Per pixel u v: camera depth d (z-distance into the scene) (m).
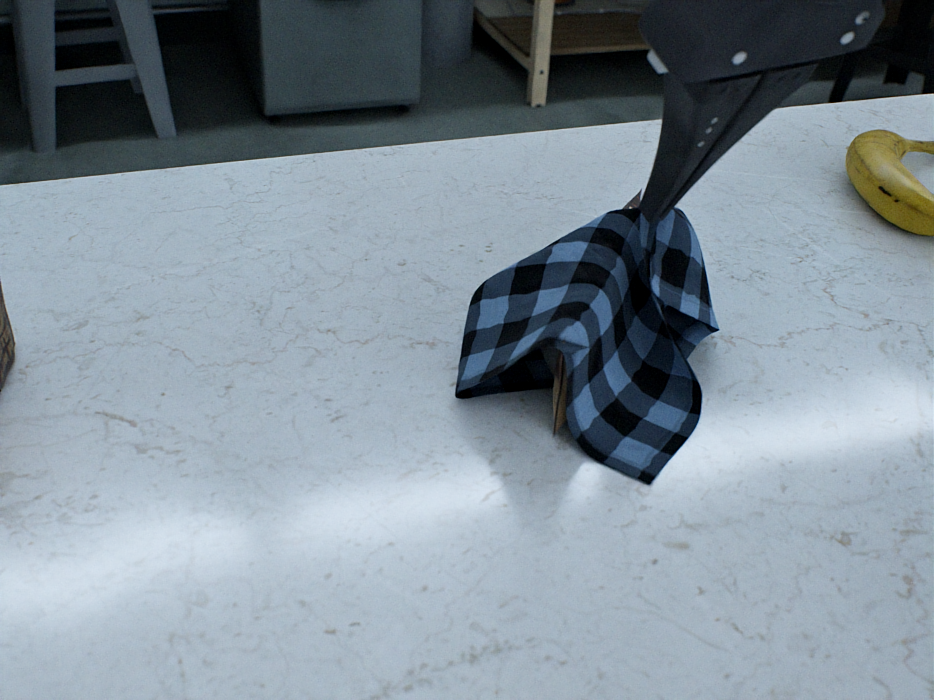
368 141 2.616
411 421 0.553
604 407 0.555
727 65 0.419
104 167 2.429
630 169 0.831
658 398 0.576
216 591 0.450
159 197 0.756
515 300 0.581
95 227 0.715
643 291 0.608
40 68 2.389
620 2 3.288
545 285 0.576
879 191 0.764
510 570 0.468
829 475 0.531
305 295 0.653
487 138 0.871
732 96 0.450
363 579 0.460
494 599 0.453
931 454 0.549
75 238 0.701
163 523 0.483
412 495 0.506
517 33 2.981
